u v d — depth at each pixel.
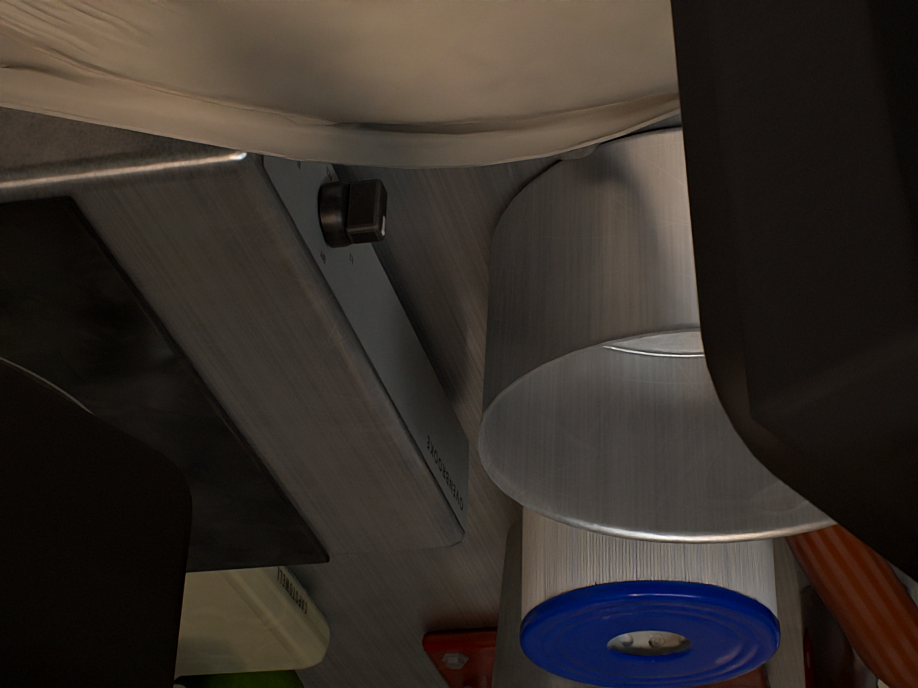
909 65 0.050
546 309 0.612
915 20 0.053
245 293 0.610
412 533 0.771
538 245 0.631
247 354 0.645
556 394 0.722
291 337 0.634
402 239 0.691
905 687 0.803
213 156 0.549
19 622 0.102
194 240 0.583
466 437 0.797
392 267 0.708
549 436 0.711
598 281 0.602
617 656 0.777
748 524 0.712
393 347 0.687
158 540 0.113
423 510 0.751
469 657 1.034
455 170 0.652
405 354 0.705
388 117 0.171
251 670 0.981
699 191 0.053
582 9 0.156
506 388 0.613
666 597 0.720
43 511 0.107
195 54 0.163
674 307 0.584
